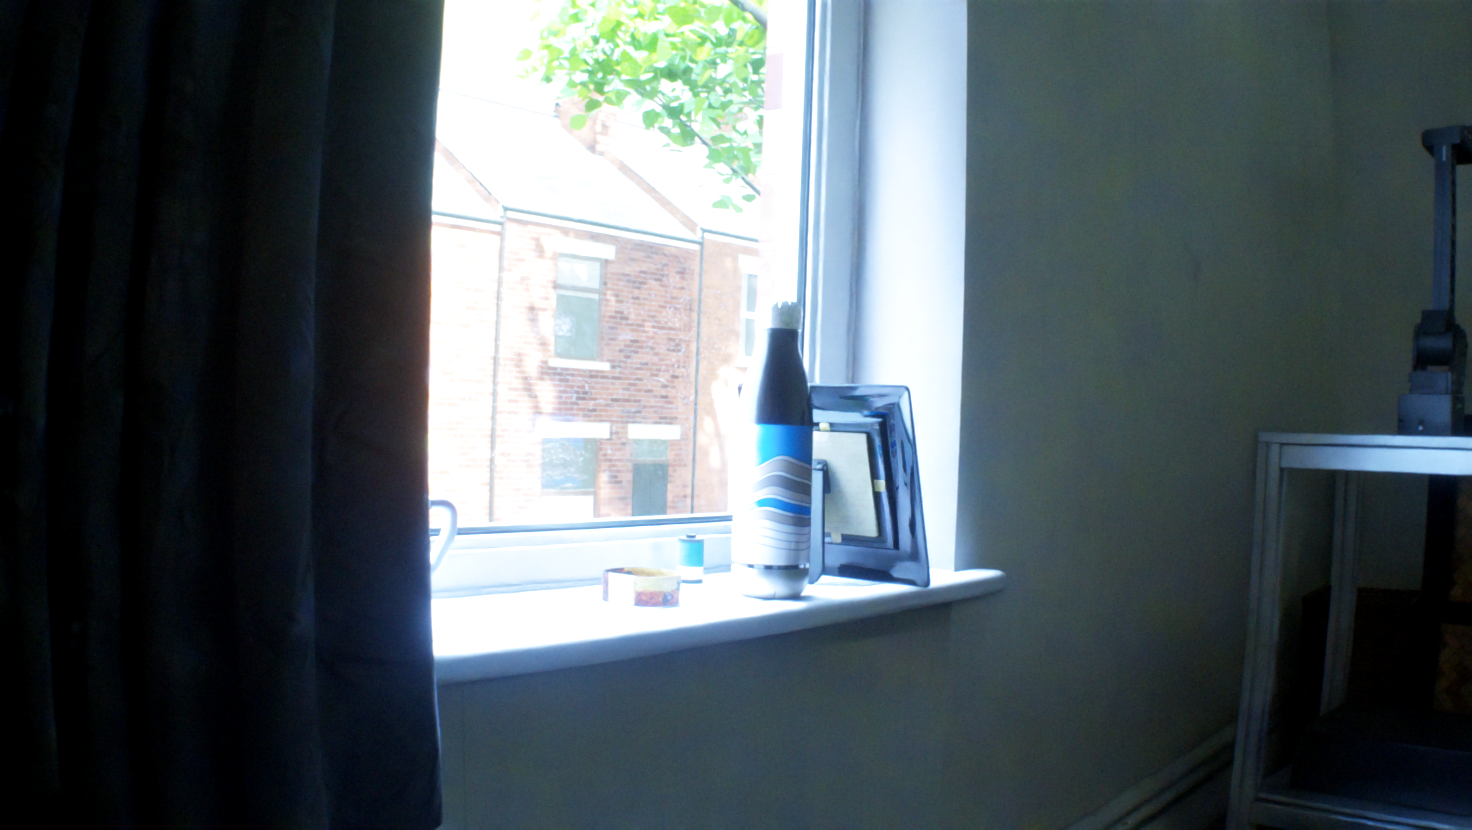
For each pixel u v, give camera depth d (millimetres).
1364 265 2638
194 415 533
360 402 622
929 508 1320
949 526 1302
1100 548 1593
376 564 625
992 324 1353
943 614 1283
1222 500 1991
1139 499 1695
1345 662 1974
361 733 621
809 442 1062
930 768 1272
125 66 492
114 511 504
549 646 810
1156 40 1758
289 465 541
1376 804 1611
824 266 1356
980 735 1354
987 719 1366
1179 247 1813
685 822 976
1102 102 1591
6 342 458
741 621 963
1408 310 2563
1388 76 2593
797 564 1050
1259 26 2209
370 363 622
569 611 934
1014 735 1419
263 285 538
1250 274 2105
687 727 978
